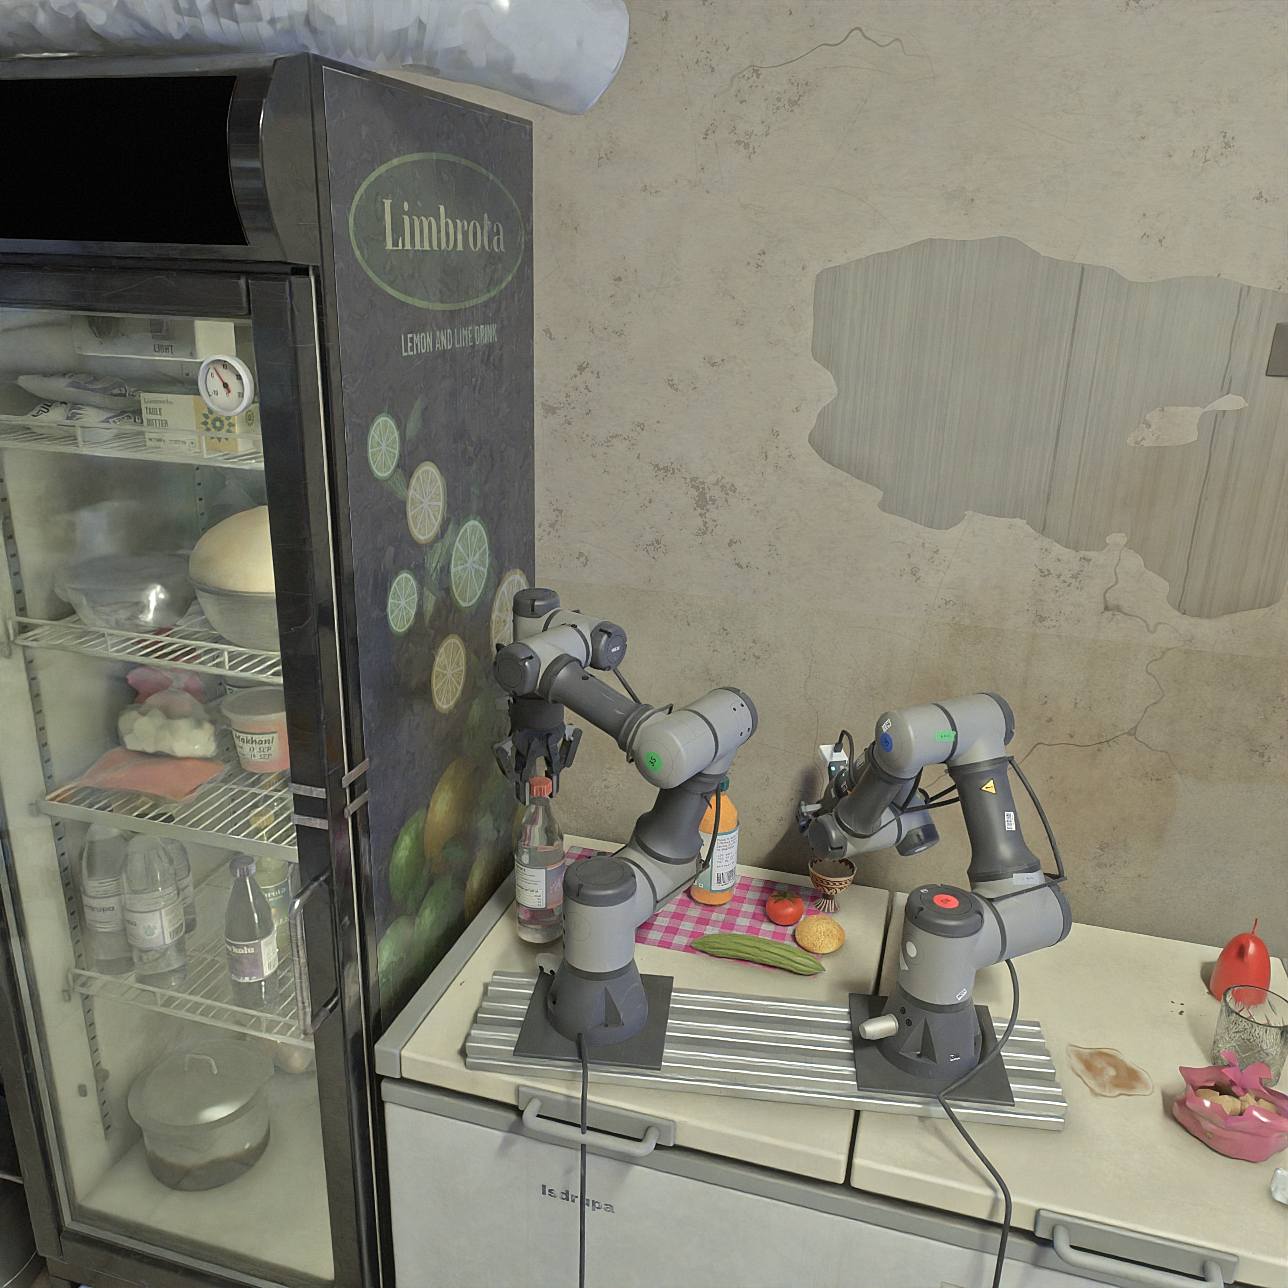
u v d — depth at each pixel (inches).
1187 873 68.89
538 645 53.01
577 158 65.95
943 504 66.07
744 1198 52.84
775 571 70.41
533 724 59.43
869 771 56.28
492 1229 58.36
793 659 71.91
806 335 65.36
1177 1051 57.43
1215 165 56.95
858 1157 50.10
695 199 64.76
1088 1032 58.66
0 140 43.10
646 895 54.51
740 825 76.82
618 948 53.35
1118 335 60.60
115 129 41.63
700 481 69.97
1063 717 68.06
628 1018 54.21
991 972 63.40
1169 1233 46.64
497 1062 54.42
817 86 61.07
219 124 40.43
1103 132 57.90
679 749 48.75
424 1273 60.95
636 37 62.93
